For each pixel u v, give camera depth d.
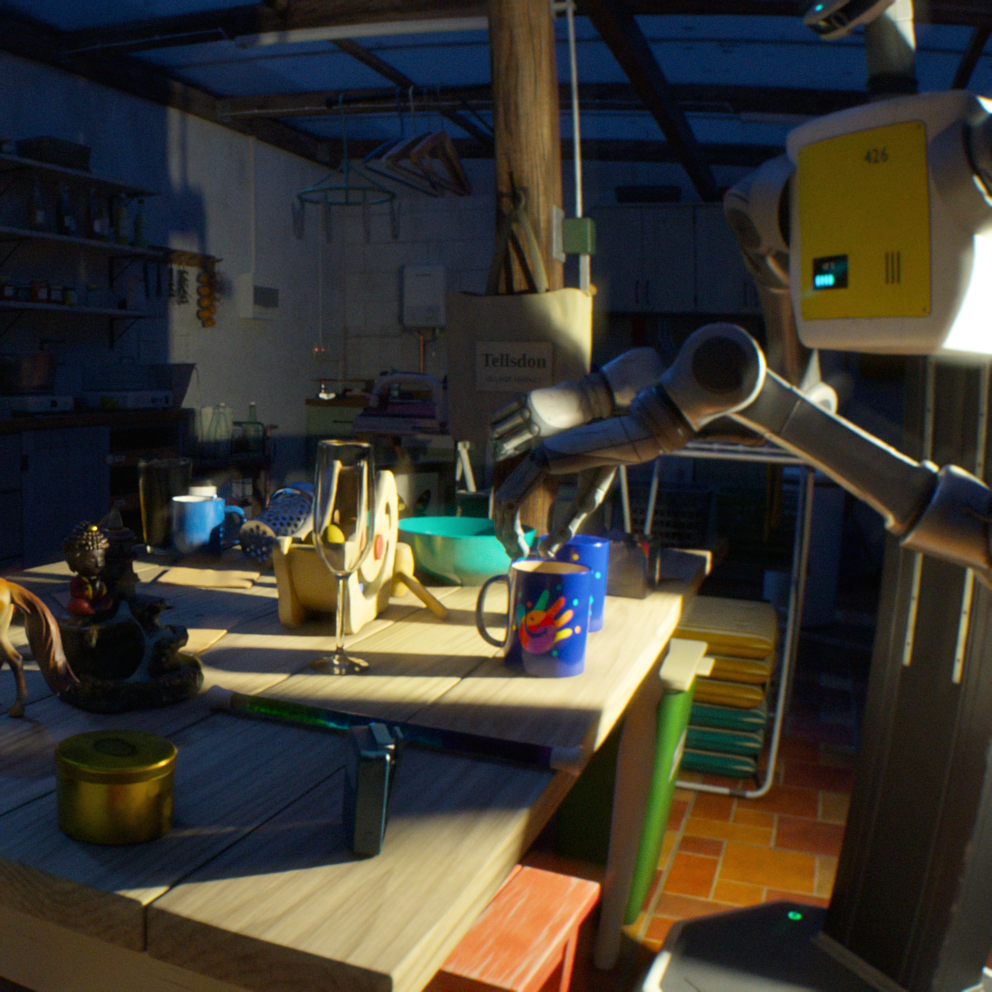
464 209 6.487
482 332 2.073
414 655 1.055
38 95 4.432
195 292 5.563
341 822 0.655
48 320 4.631
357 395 6.595
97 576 0.954
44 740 0.820
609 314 6.008
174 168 5.313
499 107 2.040
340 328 7.048
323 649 1.086
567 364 1.979
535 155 2.012
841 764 2.601
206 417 5.041
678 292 5.492
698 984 1.231
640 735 1.657
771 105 3.902
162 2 3.885
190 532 1.591
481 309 2.068
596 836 1.891
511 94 2.019
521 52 1.990
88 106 4.712
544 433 1.407
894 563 1.180
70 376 4.789
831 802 2.355
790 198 1.138
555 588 0.944
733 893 1.958
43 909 0.600
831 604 4.144
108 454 4.140
